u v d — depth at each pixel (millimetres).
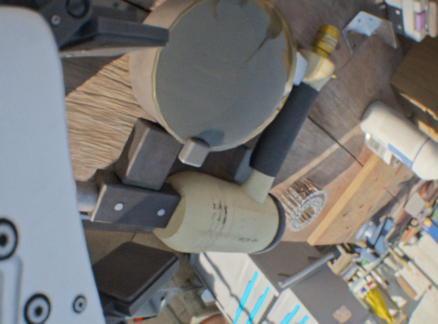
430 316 4631
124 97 240
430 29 285
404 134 409
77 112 224
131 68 207
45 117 50
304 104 299
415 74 407
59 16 58
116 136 262
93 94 222
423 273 4893
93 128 243
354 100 425
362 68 381
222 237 311
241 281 1510
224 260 1600
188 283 2329
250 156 343
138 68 196
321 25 288
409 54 413
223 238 314
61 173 57
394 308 5215
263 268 1317
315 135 431
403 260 2591
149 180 254
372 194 725
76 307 64
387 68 415
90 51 91
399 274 5255
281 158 329
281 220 378
